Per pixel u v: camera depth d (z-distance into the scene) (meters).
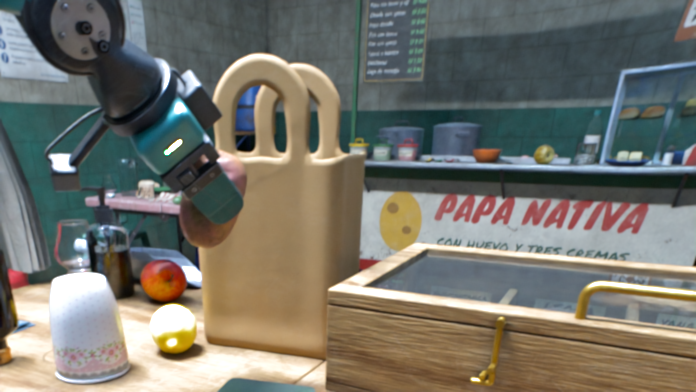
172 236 4.555
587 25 4.039
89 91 3.614
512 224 3.212
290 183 0.658
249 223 0.695
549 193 3.067
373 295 0.578
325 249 0.671
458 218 3.339
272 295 0.722
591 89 4.148
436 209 3.380
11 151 0.998
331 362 0.631
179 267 0.956
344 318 0.603
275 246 0.694
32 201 1.028
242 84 0.633
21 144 3.288
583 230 3.055
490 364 0.533
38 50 0.400
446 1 4.378
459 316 0.542
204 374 0.690
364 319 0.592
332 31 4.851
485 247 3.326
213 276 0.740
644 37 3.931
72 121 3.550
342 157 0.632
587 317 0.507
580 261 0.716
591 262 0.710
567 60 4.154
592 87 4.141
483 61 4.402
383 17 3.151
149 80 0.444
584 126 4.245
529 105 4.362
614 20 3.969
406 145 3.177
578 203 3.019
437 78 4.597
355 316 0.596
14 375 0.688
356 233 0.742
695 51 3.853
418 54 3.134
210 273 0.739
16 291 1.034
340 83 4.976
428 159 3.160
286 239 0.686
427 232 3.455
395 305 0.569
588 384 0.509
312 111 5.186
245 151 5.184
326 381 0.645
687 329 0.477
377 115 4.925
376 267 0.690
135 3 3.787
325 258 0.675
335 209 0.651
